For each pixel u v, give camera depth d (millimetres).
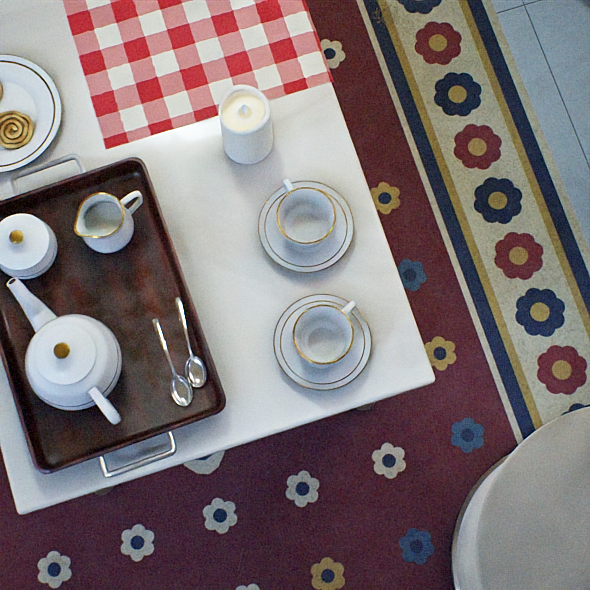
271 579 2019
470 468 2062
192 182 1717
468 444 2072
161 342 1641
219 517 2044
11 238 1590
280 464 2066
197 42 1769
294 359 1641
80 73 1760
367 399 1640
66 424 1626
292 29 1773
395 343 1658
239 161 1716
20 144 1718
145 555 2030
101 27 1777
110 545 2034
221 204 1709
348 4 2277
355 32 2263
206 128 1738
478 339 2117
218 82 1754
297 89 1750
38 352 1532
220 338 1661
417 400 2091
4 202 1670
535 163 2197
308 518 2043
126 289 1672
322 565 2024
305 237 1678
